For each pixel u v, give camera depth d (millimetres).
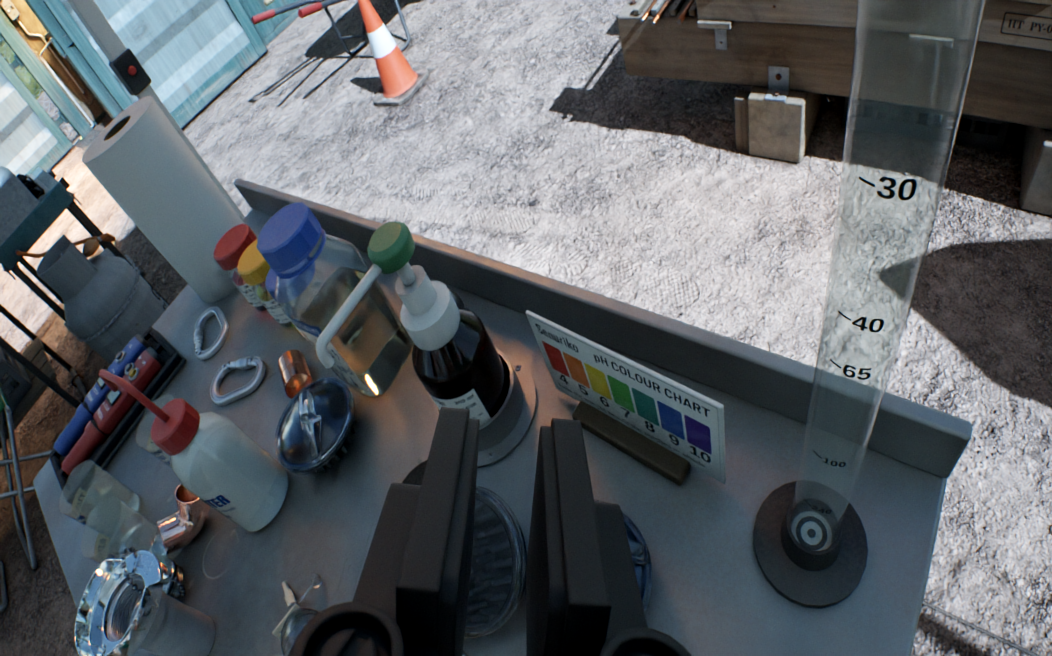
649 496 391
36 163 4727
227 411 599
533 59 2489
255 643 426
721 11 1407
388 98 2724
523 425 457
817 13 1260
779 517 344
